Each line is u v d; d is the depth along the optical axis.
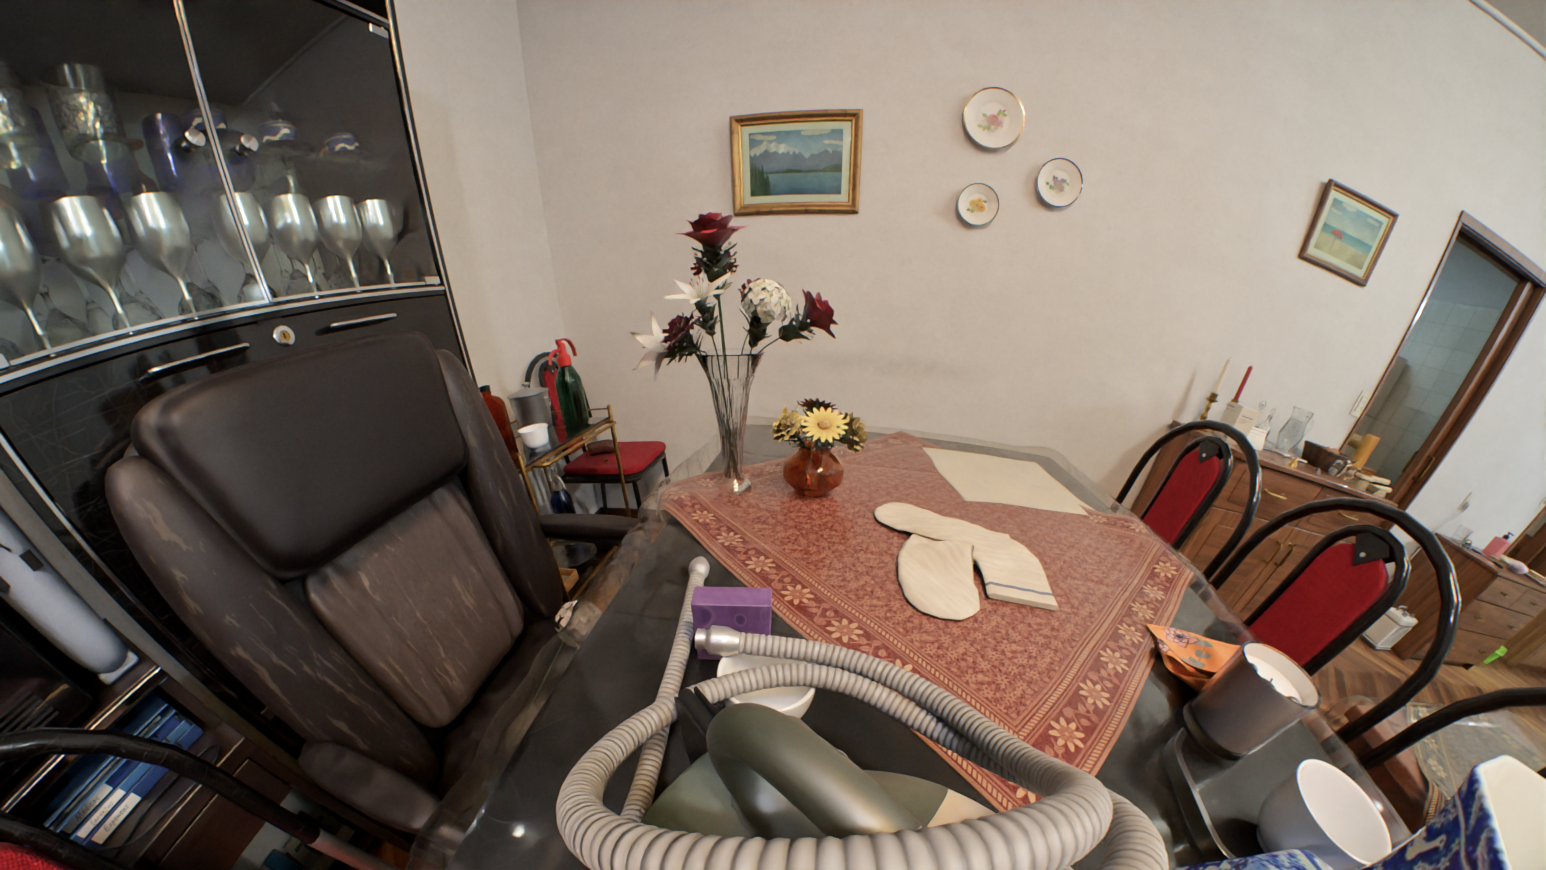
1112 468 1.429
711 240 0.372
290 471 0.310
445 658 0.574
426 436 0.474
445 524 0.562
